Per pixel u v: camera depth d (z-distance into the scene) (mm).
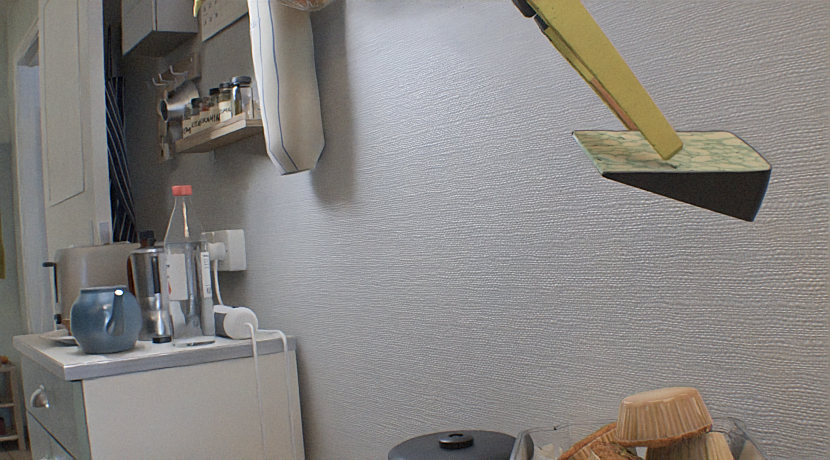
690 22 795
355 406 1393
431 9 1146
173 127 1978
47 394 1535
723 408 792
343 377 1420
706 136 511
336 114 1382
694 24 791
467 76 1092
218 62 1801
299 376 1561
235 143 1743
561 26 451
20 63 4193
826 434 697
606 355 920
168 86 2037
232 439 1459
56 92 2535
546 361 1002
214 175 1854
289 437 1521
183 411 1412
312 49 1377
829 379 694
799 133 706
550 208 981
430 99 1163
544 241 993
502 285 1061
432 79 1156
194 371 1426
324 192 1432
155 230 2251
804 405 716
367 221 1322
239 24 1696
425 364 1215
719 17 766
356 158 1337
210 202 1884
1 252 4519
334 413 1457
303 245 1510
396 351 1277
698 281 811
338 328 1423
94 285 1768
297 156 1364
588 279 937
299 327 1546
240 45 1696
